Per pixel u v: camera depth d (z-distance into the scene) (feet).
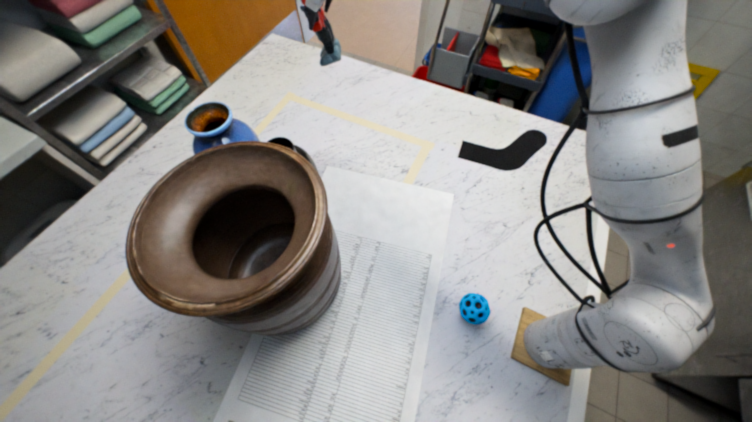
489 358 2.098
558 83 4.693
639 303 1.228
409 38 8.827
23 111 3.415
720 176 6.296
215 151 1.638
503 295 2.313
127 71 5.059
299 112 3.320
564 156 2.984
